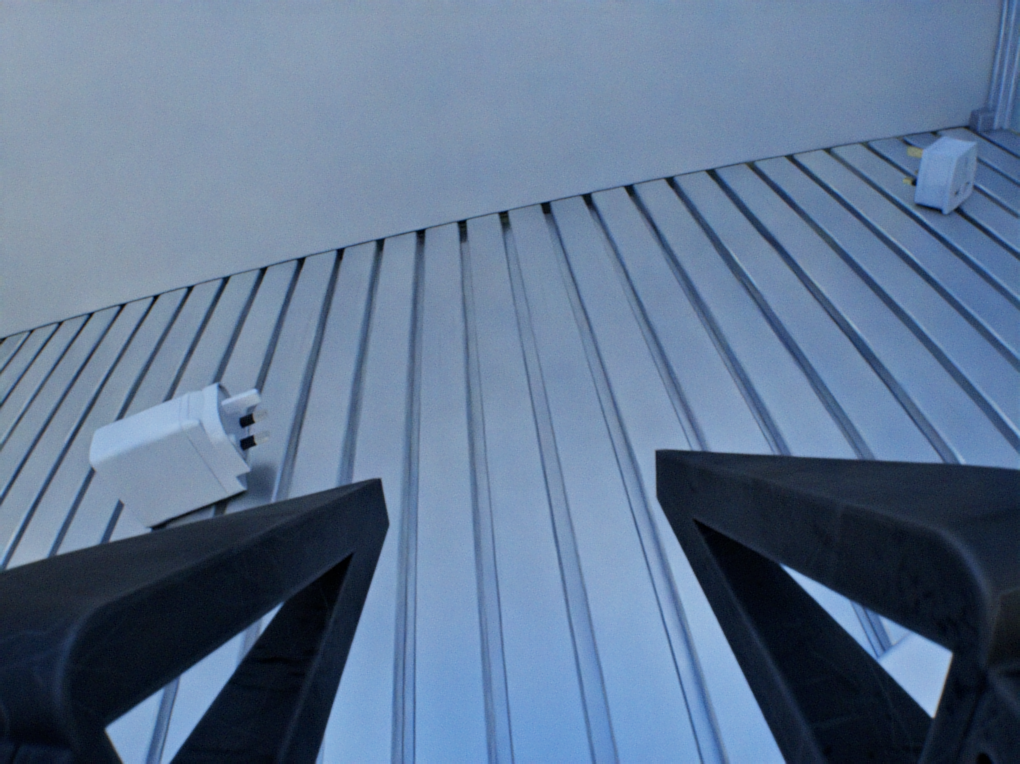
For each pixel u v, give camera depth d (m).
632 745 0.239
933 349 0.378
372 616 0.308
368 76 0.533
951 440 0.316
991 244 0.438
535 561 0.315
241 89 0.528
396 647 0.294
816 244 0.479
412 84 0.541
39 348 0.614
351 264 0.600
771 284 0.451
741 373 0.397
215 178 0.574
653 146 0.594
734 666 0.255
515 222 0.600
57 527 0.398
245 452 0.385
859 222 0.492
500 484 0.358
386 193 0.602
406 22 0.508
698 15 0.522
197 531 0.074
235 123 0.545
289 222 0.610
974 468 0.060
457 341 0.471
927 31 0.536
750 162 0.817
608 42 0.532
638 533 0.316
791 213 0.521
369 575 0.107
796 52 0.546
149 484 0.361
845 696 0.070
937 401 0.338
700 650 0.263
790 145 0.602
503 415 0.401
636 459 0.353
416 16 0.506
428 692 0.272
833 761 0.064
